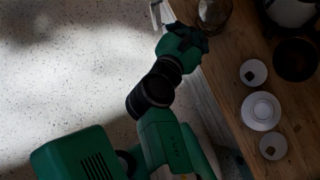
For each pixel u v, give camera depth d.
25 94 2.244
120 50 2.244
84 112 2.224
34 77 2.250
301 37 1.302
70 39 2.259
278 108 1.198
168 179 0.758
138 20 2.254
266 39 1.306
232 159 2.176
